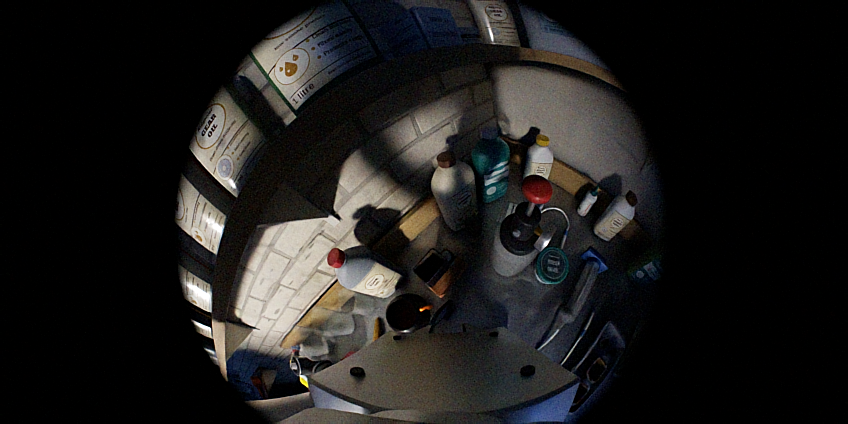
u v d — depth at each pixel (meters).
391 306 0.358
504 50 0.065
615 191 0.189
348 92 0.051
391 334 0.100
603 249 0.231
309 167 0.224
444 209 0.370
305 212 0.211
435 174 0.316
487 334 0.084
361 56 0.064
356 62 0.067
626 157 0.104
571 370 0.130
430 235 0.481
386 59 0.167
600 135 0.152
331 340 0.406
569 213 0.331
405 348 0.073
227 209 0.078
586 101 0.126
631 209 0.114
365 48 0.059
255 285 0.232
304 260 0.319
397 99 0.241
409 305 0.382
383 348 0.071
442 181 0.305
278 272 0.276
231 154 0.053
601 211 0.258
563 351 0.178
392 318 0.364
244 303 0.213
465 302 0.348
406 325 0.356
